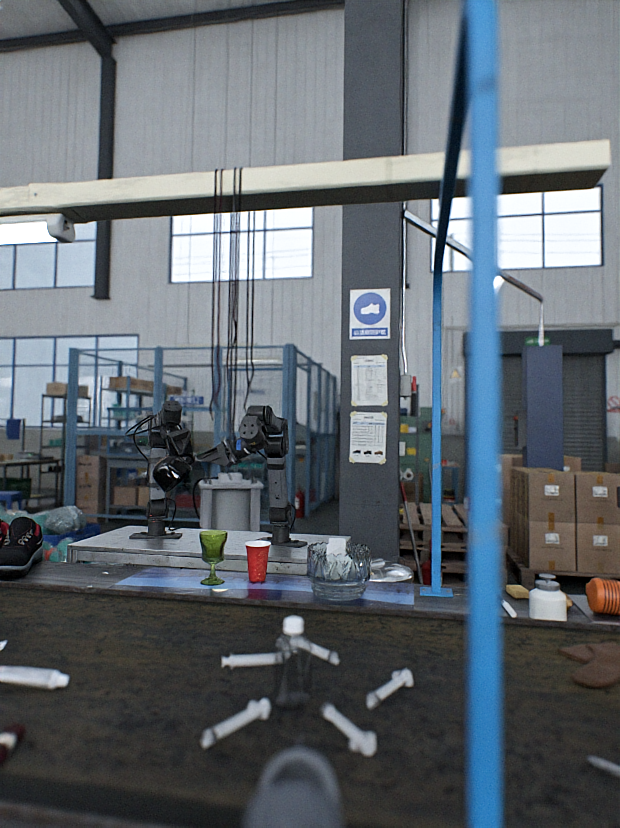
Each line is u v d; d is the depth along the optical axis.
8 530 1.762
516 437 5.460
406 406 10.056
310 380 7.756
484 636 0.477
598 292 9.561
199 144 11.094
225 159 10.955
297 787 0.456
